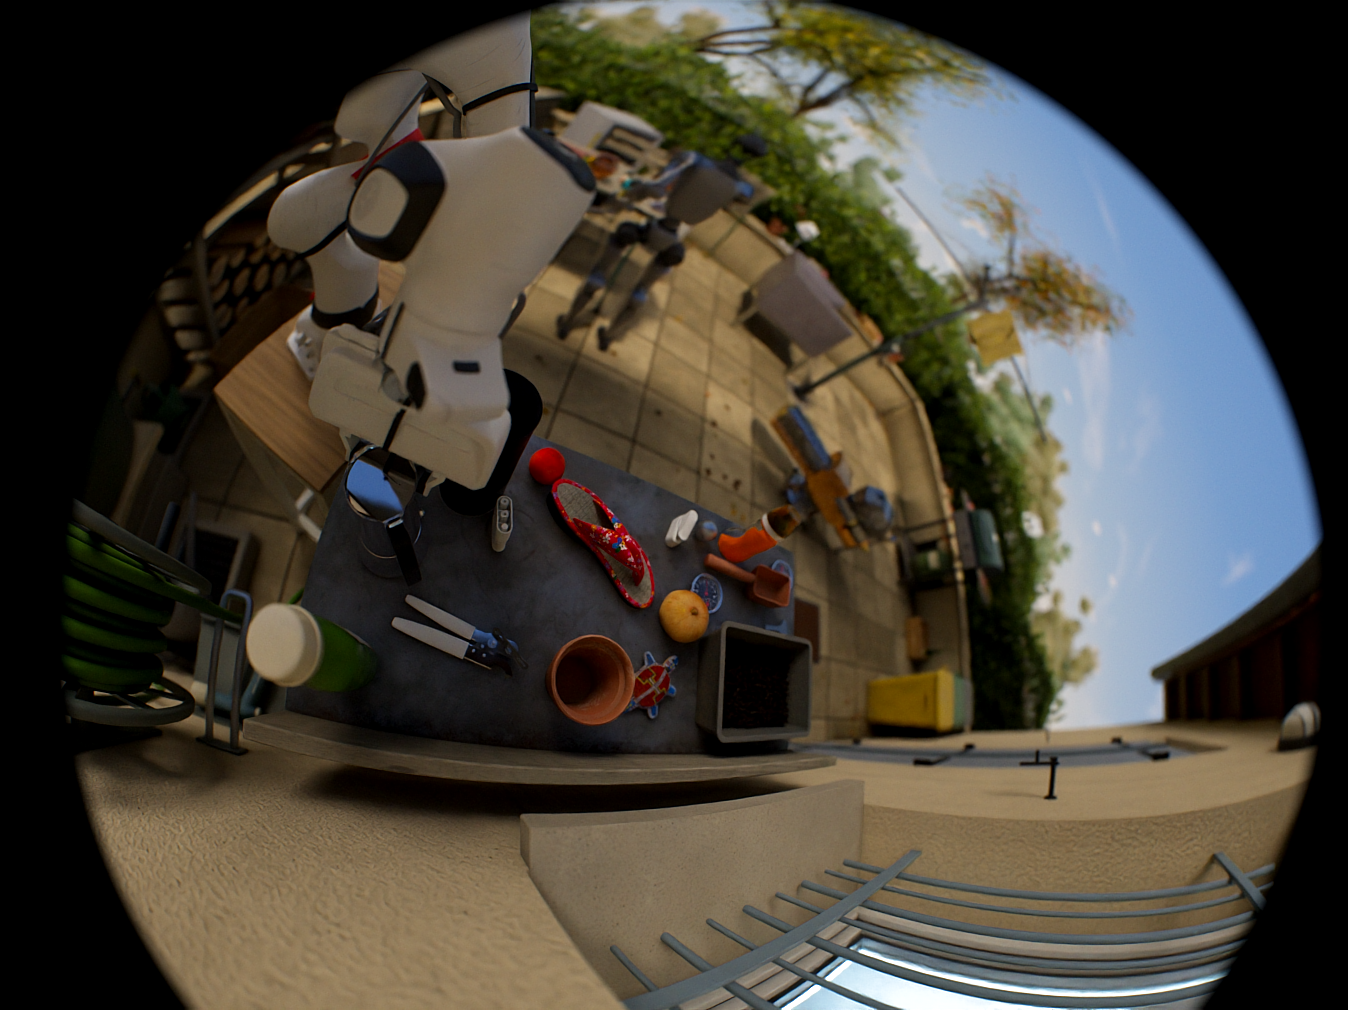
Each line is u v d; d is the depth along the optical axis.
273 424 0.290
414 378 0.161
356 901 0.137
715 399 2.111
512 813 0.419
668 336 1.941
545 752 0.472
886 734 2.962
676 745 0.632
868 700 2.748
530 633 0.504
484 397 0.194
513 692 0.477
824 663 2.428
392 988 0.084
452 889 0.204
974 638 3.476
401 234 0.089
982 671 3.383
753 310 2.211
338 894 0.133
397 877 0.189
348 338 0.148
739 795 0.693
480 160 0.068
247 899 0.067
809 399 2.940
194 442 0.385
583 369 1.543
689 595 0.625
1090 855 0.272
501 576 0.486
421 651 0.405
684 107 1.053
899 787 0.751
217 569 0.500
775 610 0.843
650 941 0.314
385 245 0.090
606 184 0.853
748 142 0.526
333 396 0.175
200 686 0.250
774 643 0.747
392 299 0.404
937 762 1.128
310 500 0.728
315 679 0.190
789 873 0.462
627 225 0.916
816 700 2.322
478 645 0.445
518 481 0.512
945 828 0.485
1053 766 0.465
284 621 0.145
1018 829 0.386
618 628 0.594
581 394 1.526
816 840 0.511
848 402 3.568
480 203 0.089
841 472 2.061
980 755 1.225
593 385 1.572
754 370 2.458
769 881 0.435
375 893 0.156
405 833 0.268
